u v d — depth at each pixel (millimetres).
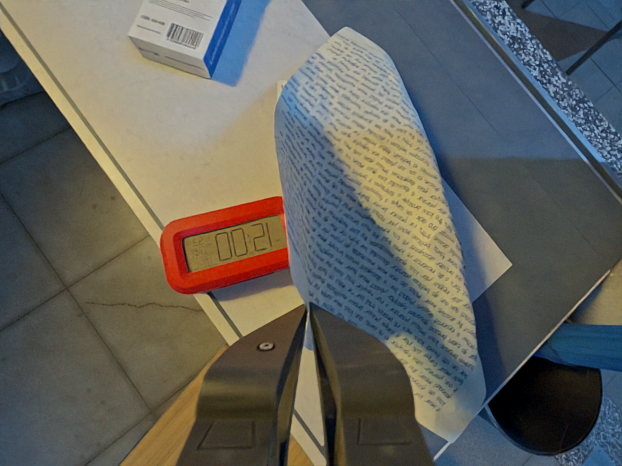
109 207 776
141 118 269
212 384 61
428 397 223
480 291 285
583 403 381
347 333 89
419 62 324
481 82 330
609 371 886
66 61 269
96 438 683
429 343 218
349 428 58
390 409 61
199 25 261
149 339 734
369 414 60
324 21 316
